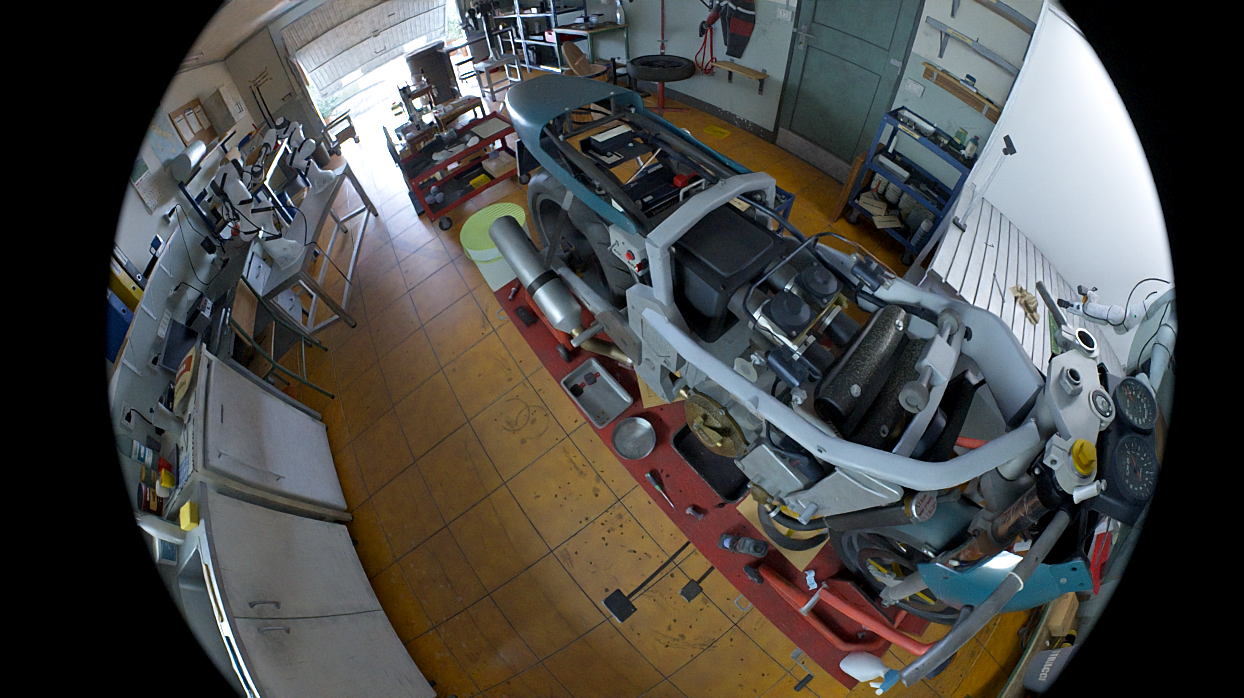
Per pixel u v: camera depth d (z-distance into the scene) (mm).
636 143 710
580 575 1097
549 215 1205
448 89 3507
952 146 1285
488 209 1585
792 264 704
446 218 2004
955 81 977
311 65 2364
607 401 1238
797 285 549
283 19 1346
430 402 1457
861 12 1210
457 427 1397
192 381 520
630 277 942
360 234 1958
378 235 2135
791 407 563
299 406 1225
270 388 1035
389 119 3646
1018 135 695
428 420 1411
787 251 704
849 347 494
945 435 393
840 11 1306
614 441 1147
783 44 1791
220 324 819
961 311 421
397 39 3265
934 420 408
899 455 312
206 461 455
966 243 843
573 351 1349
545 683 855
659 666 903
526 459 1329
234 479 562
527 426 1401
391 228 2159
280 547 598
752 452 700
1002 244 859
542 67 3552
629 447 1142
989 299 731
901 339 511
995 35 642
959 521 426
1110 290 530
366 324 1711
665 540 1162
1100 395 147
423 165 1740
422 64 2989
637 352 824
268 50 1492
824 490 484
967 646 687
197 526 303
